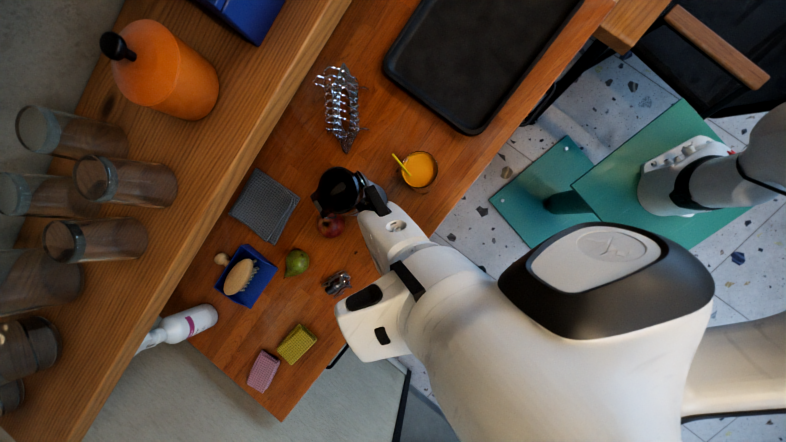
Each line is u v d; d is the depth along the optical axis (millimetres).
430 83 633
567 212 1276
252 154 367
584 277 151
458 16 610
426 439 1705
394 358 1677
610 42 733
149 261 385
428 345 184
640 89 1341
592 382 125
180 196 367
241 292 785
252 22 302
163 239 378
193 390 811
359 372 1367
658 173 710
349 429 1048
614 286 140
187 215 368
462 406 146
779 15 900
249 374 785
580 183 790
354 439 1026
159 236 378
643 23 698
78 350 423
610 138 1382
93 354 419
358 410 1156
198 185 361
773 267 1325
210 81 326
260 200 739
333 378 1218
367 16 657
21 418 458
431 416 1685
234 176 366
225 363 821
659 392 124
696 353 216
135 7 350
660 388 125
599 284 145
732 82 940
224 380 896
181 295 823
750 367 196
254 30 310
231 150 348
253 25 305
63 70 350
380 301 217
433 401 1673
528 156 1452
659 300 138
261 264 766
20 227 419
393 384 1464
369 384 1340
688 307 138
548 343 144
